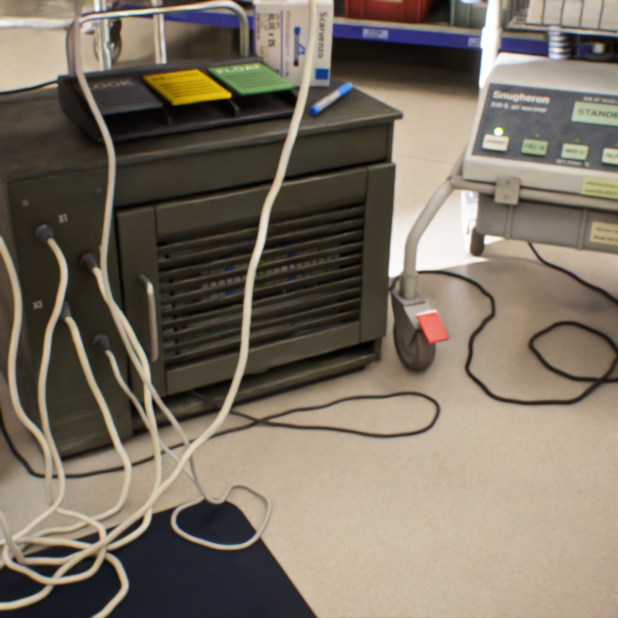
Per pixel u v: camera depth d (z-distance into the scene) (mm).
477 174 1555
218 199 1313
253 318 1436
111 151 963
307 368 1558
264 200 1349
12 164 1188
